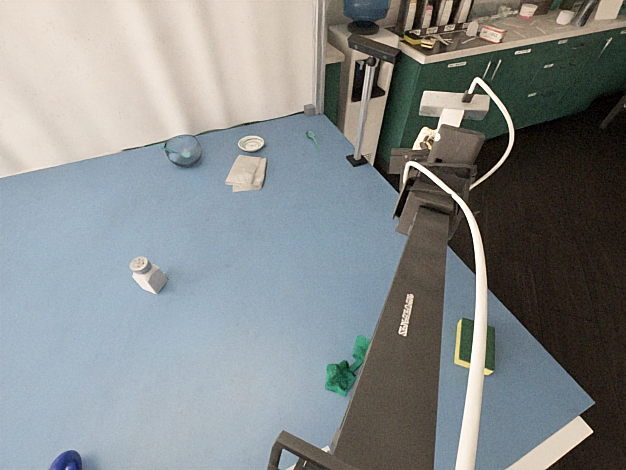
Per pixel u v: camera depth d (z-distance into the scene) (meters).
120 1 0.827
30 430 0.545
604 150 2.724
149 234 0.848
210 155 1.095
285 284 0.752
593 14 2.339
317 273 0.775
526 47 2.020
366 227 0.882
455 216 0.325
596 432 1.310
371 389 0.119
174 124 1.120
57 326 0.671
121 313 0.694
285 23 1.041
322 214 0.913
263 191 0.974
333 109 1.770
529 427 0.564
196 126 1.162
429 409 0.116
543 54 2.143
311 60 1.169
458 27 1.996
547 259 1.913
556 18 2.247
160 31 0.908
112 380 0.602
